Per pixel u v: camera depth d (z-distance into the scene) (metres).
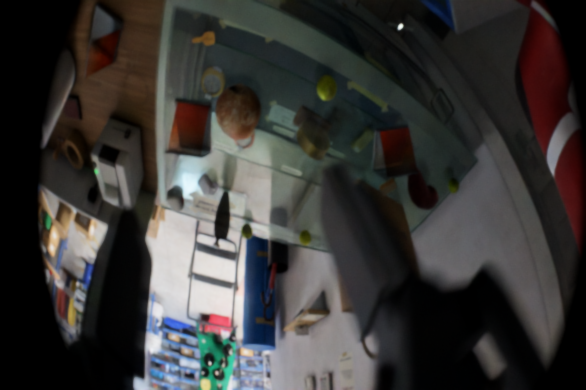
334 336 1.348
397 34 1.159
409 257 0.052
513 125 0.627
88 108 0.404
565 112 0.165
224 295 3.895
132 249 0.052
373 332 0.051
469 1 0.433
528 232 0.454
